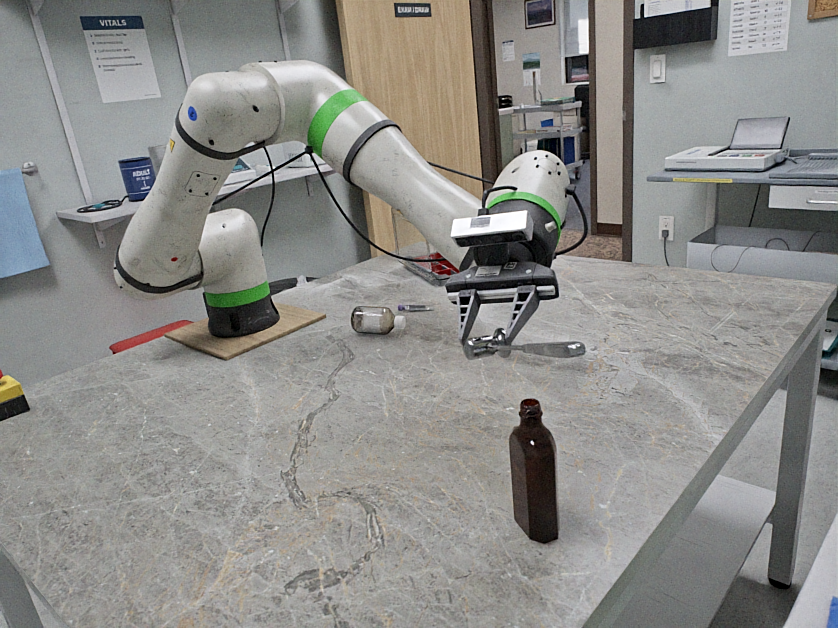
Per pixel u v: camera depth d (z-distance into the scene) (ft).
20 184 6.655
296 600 2.085
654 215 9.888
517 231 2.271
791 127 8.238
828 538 1.429
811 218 8.427
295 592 2.119
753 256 7.659
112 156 7.519
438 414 3.138
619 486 2.458
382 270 5.692
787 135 8.299
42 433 3.411
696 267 8.181
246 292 4.358
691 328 3.778
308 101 3.272
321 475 2.749
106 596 2.199
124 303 7.912
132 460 3.042
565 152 22.563
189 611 2.091
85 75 7.166
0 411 3.595
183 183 3.244
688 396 3.041
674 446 2.668
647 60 9.190
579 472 2.570
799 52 7.913
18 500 2.824
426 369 3.642
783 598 4.917
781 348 3.407
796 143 8.259
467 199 3.136
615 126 14.498
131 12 7.405
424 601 2.022
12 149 6.777
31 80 6.797
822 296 4.022
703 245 8.026
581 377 3.343
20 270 6.792
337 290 5.270
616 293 4.480
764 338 3.544
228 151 3.113
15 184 6.622
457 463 2.723
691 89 8.913
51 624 5.491
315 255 9.944
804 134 8.166
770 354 3.356
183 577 2.246
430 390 3.390
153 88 7.727
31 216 6.777
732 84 8.541
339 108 3.267
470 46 11.006
